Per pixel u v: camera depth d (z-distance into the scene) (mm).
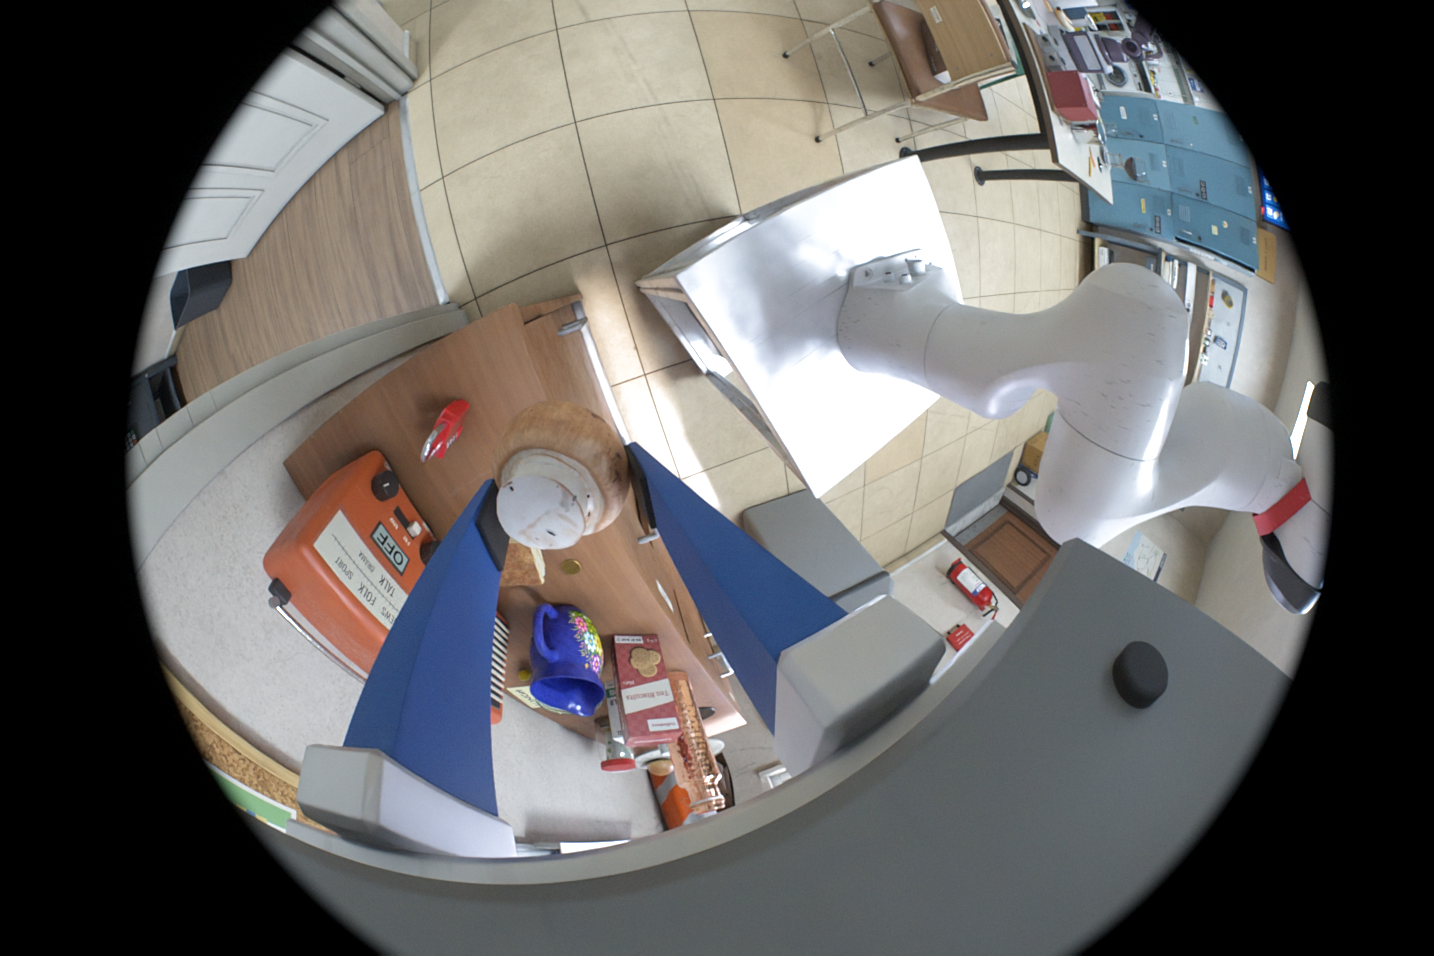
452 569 56
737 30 542
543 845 258
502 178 648
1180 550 1121
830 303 396
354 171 353
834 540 1315
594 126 658
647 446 1263
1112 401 128
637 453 110
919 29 317
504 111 517
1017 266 1411
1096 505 160
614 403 1059
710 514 69
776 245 341
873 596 1060
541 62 451
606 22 418
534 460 89
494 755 354
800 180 935
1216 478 67
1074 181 598
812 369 435
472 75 377
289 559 95
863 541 2045
